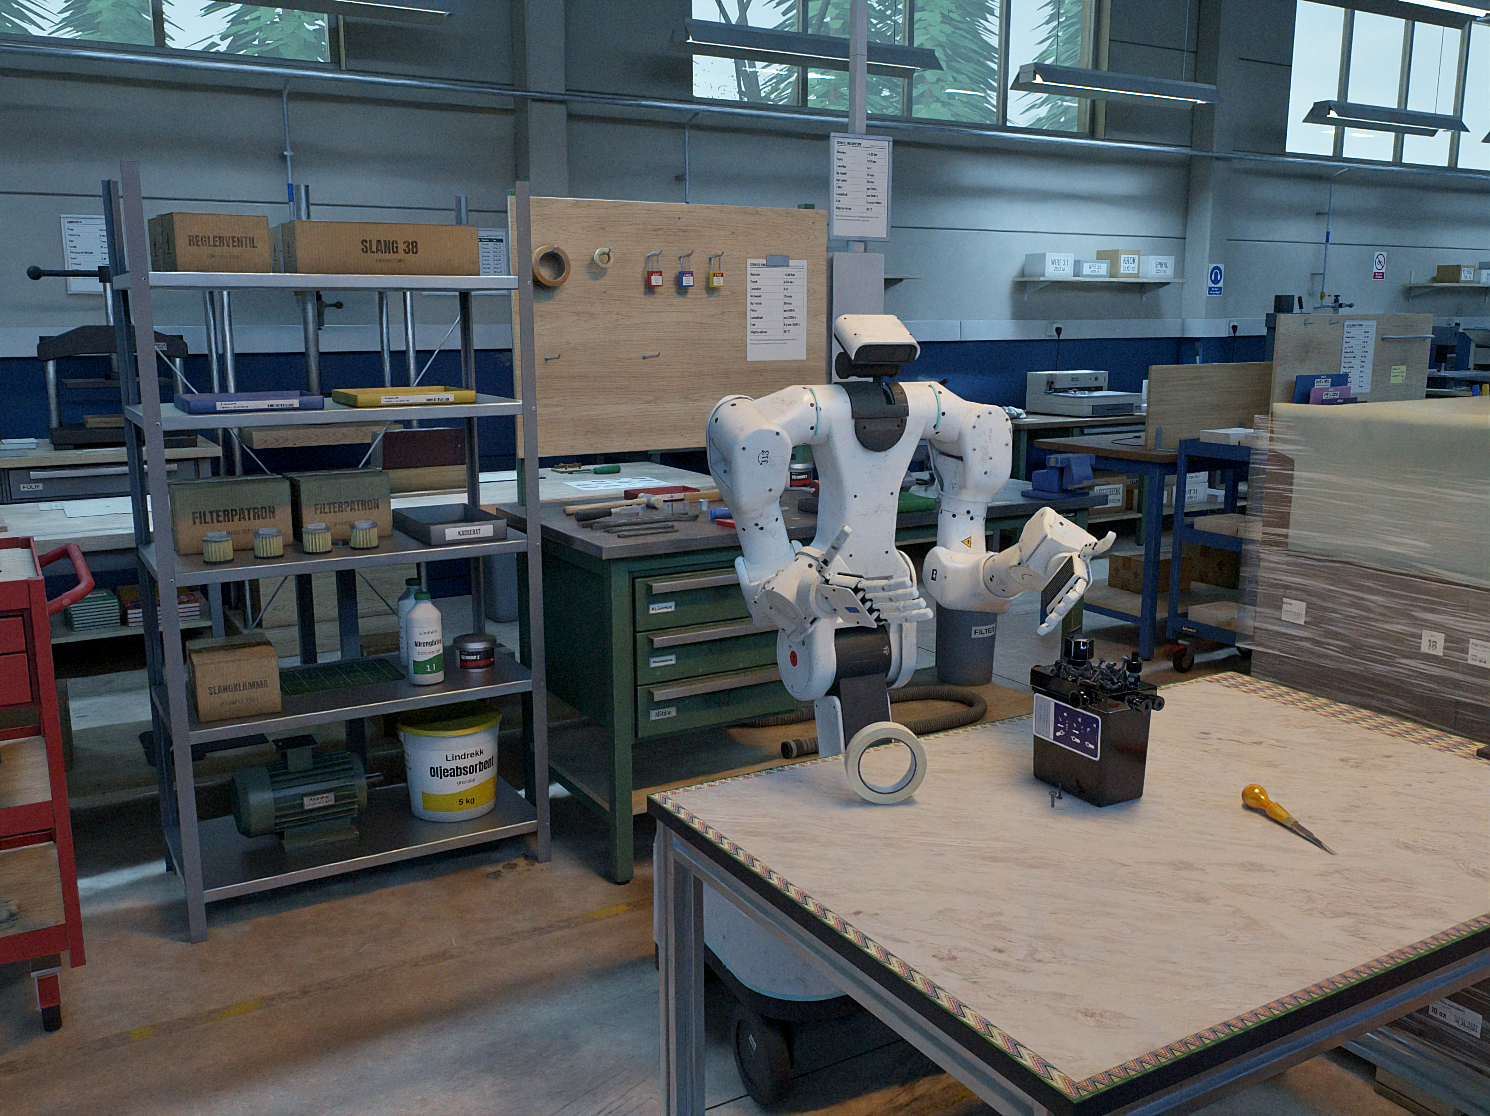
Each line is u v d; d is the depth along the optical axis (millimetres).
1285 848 1588
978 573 2189
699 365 3747
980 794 1768
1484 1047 2161
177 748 2821
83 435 4912
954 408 2250
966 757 1915
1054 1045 1163
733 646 3247
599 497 3808
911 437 2226
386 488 3192
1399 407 2393
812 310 3914
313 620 4049
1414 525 2174
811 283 3896
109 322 5048
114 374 5064
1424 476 2150
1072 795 1764
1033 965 1306
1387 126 8967
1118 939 1359
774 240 3806
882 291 4146
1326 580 2332
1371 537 2242
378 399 2964
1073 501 3717
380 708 3045
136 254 2621
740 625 3213
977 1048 1187
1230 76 8369
